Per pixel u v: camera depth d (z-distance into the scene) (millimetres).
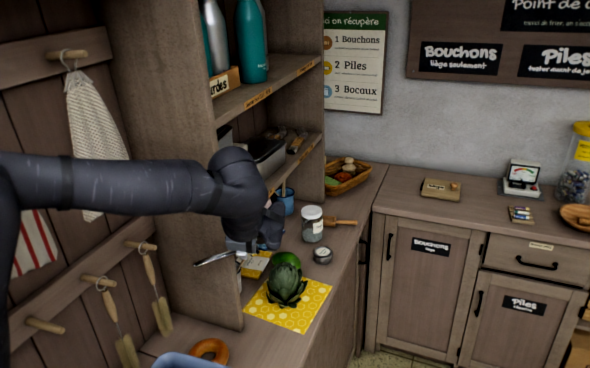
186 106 801
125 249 920
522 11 1457
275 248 710
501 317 1673
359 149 1994
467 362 1843
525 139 1691
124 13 755
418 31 1614
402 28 1670
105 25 783
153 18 737
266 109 1528
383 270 1779
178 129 836
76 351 856
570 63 1476
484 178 1787
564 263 1460
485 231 1516
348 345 1815
